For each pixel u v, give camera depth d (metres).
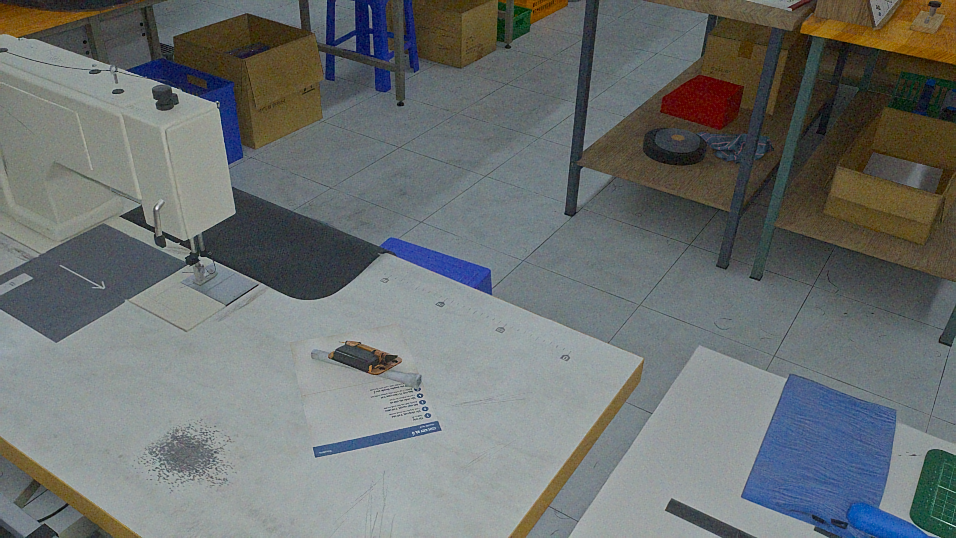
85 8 2.166
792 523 0.875
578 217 2.850
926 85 3.020
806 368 2.236
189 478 0.902
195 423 0.969
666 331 2.350
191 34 3.232
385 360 1.040
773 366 2.239
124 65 3.045
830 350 2.301
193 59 3.138
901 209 2.326
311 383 1.030
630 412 2.080
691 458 0.946
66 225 1.266
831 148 2.858
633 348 2.284
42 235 1.285
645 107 3.101
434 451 0.944
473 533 0.854
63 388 1.012
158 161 1.032
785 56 2.948
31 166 1.218
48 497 1.815
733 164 2.739
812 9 2.257
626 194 2.992
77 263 1.225
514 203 2.917
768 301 2.481
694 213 2.894
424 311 1.157
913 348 2.318
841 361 2.263
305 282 1.204
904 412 2.106
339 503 0.880
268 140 3.235
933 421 2.083
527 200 2.937
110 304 1.149
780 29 2.179
